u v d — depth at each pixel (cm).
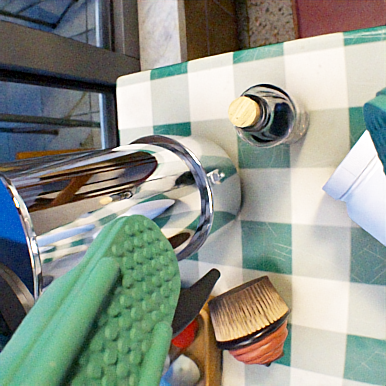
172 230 17.8
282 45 23.5
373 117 5.7
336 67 21.5
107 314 5.9
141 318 6.7
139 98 31.2
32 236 10.6
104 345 5.5
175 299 8.1
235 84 25.8
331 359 23.0
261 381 26.4
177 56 56.8
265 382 26.2
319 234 23.1
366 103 6.0
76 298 5.4
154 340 6.6
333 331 22.9
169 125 29.6
